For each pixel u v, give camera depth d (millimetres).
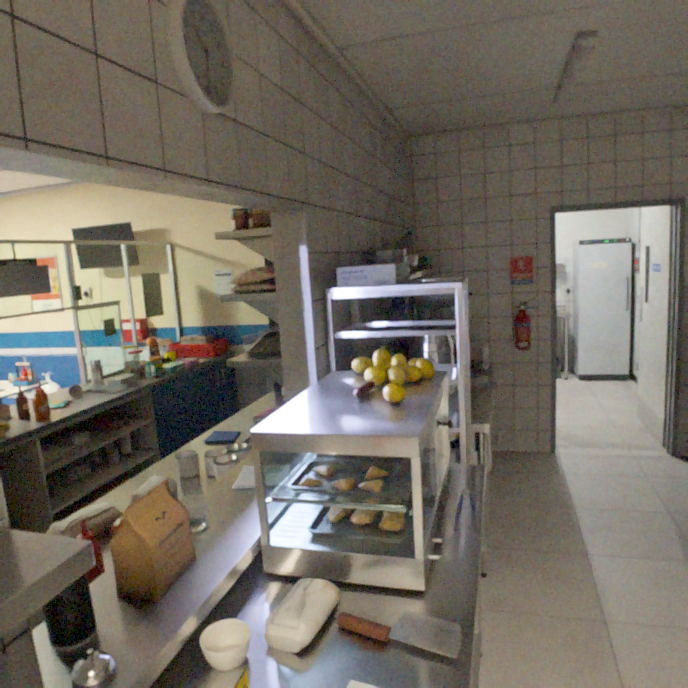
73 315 4098
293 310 2239
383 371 1847
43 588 556
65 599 1070
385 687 1083
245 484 1850
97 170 1081
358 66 2793
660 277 4524
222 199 1705
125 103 1113
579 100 3668
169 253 5325
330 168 2502
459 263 4577
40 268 563
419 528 1352
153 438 4147
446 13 2214
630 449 4562
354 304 2759
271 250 2416
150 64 1195
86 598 1109
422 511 1354
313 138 2275
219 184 1499
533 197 4318
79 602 1091
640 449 4548
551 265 4365
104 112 1052
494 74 3039
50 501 3304
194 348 5075
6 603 511
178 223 5281
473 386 3435
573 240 7323
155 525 1273
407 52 2635
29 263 3650
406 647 1196
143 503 1284
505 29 2407
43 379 6057
